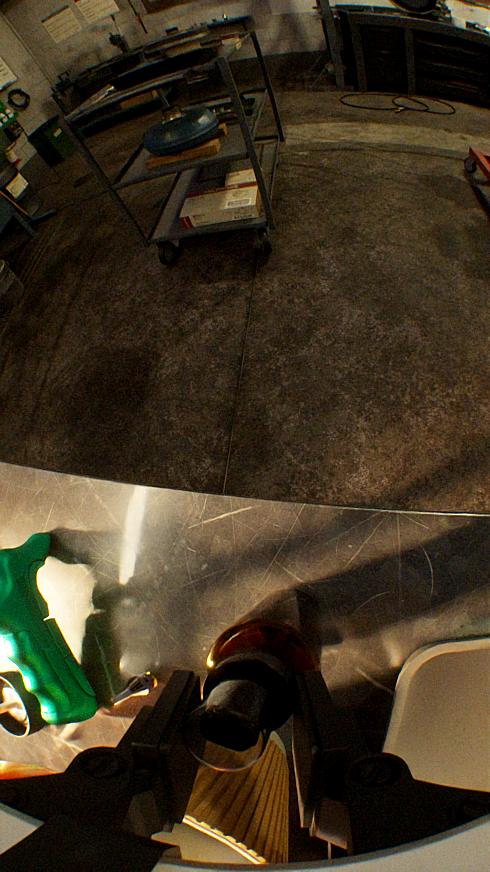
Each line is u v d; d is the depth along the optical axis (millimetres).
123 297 1522
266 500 195
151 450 1221
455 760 109
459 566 153
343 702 147
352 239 1269
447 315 1057
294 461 1068
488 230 1103
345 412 1067
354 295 1184
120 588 202
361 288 1185
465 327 1025
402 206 1262
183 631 184
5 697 186
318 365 1140
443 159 1308
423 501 919
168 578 196
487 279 1045
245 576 185
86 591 208
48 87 2203
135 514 215
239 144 939
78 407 1388
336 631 162
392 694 140
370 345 1109
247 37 745
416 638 148
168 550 202
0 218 1752
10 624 154
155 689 176
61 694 155
